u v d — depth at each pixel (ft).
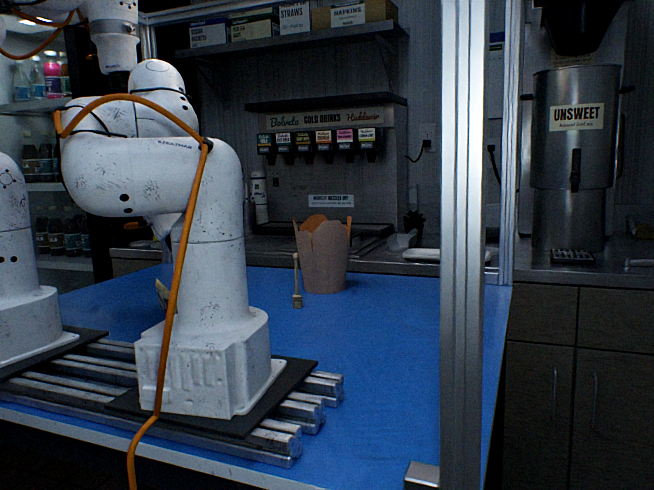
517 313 4.276
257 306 3.209
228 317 1.729
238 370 1.639
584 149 4.496
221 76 7.557
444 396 1.237
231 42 6.430
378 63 6.621
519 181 5.604
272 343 2.560
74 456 1.910
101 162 1.488
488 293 3.310
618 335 4.001
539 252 4.832
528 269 4.181
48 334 2.273
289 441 1.510
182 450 1.643
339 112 6.149
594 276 3.992
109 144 1.529
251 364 1.681
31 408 1.966
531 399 4.362
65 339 2.348
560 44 4.609
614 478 4.211
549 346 4.223
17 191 2.179
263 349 1.783
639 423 4.058
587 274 4.009
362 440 1.663
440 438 1.262
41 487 6.091
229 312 1.729
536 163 4.826
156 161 1.553
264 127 6.589
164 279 4.038
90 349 2.355
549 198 4.783
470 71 1.079
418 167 6.663
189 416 1.631
